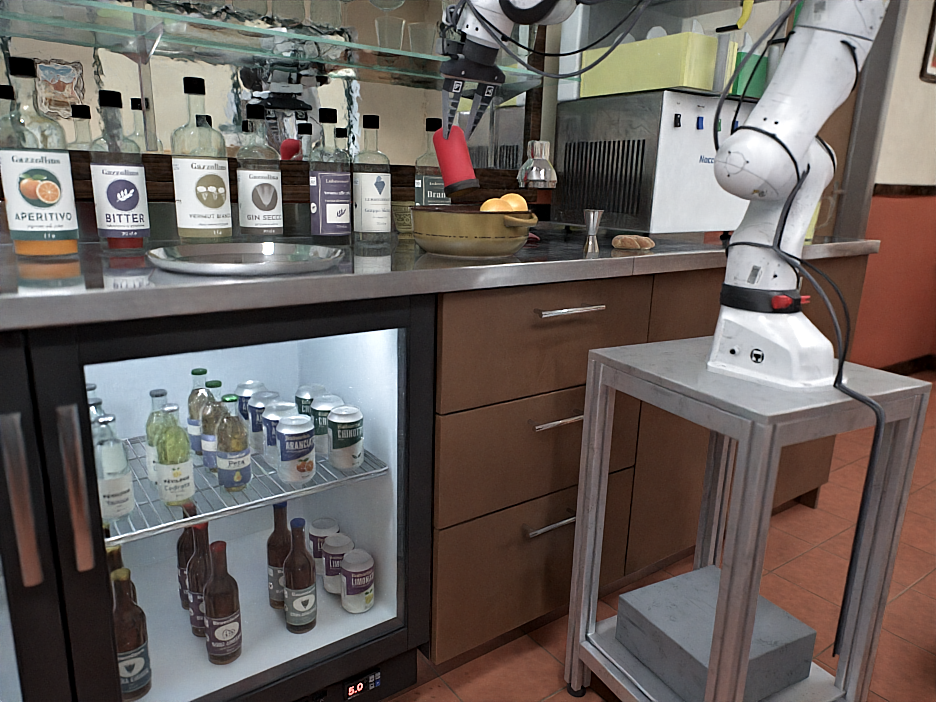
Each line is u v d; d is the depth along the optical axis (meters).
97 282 0.870
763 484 0.944
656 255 1.420
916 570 1.920
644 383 1.122
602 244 1.627
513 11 1.052
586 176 1.823
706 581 1.390
